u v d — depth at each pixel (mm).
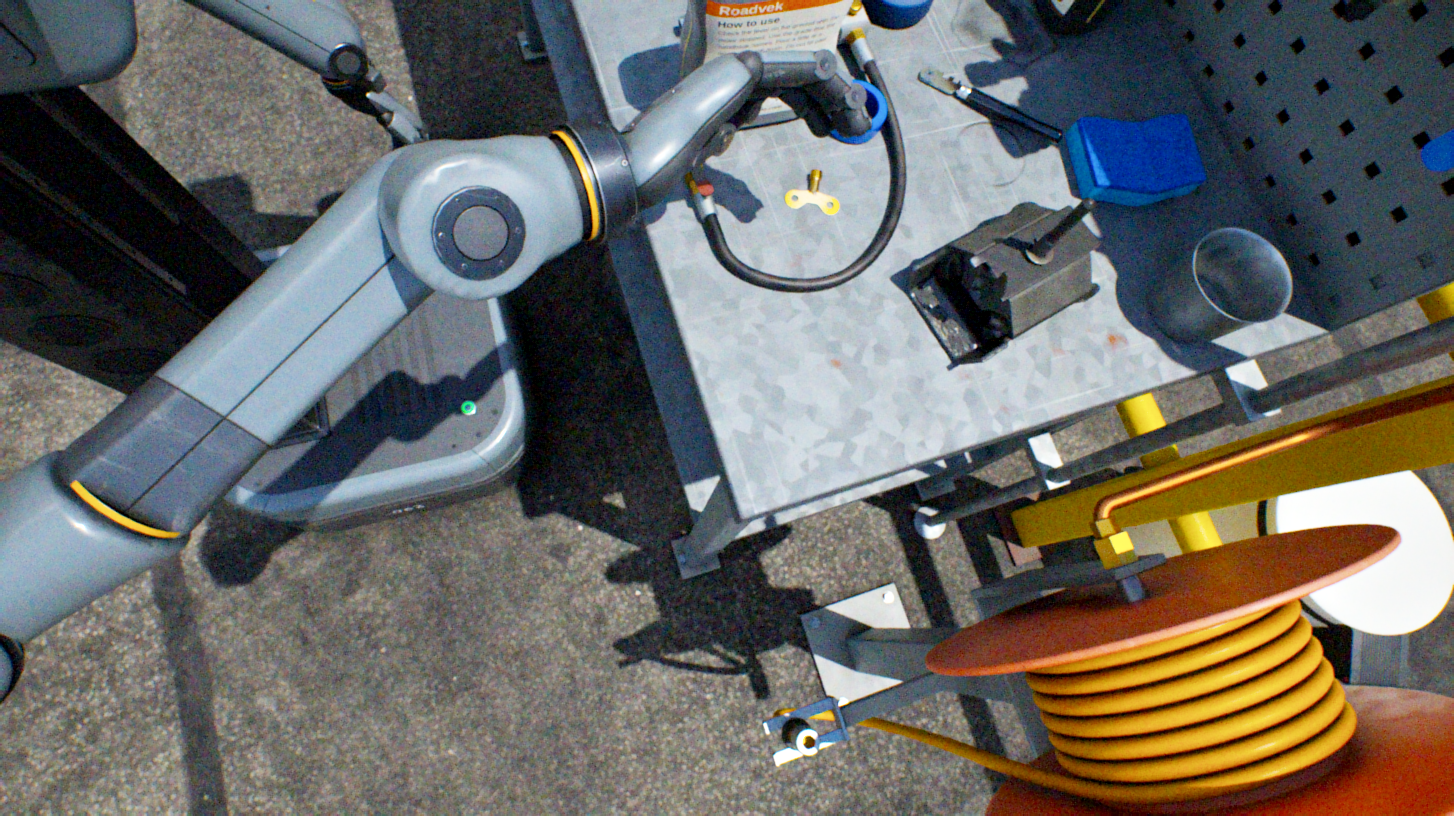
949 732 1355
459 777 1254
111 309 695
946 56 694
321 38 852
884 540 1438
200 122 1524
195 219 884
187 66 1555
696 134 420
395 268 430
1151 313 640
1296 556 538
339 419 1146
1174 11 713
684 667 1338
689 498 1120
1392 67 557
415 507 1281
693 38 560
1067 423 983
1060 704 553
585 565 1368
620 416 1450
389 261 427
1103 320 636
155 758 1216
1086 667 529
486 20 1661
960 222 647
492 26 1659
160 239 794
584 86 1294
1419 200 564
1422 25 534
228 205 1483
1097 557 1473
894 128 651
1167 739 497
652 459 1434
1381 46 560
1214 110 702
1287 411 1605
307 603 1302
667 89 653
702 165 636
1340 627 1058
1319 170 626
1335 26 586
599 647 1333
